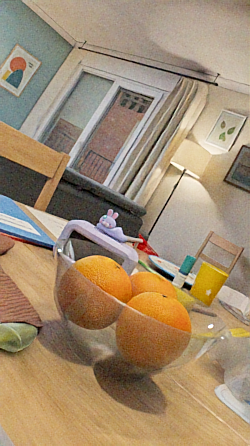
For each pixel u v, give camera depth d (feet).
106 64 17.943
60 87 18.824
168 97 14.184
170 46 13.987
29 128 18.438
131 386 1.100
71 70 19.075
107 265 1.204
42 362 0.967
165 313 1.106
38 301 1.326
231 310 3.153
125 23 14.033
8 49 17.053
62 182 8.121
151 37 14.076
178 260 12.044
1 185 6.801
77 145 16.246
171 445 0.911
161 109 14.104
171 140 13.180
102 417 0.878
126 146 15.013
